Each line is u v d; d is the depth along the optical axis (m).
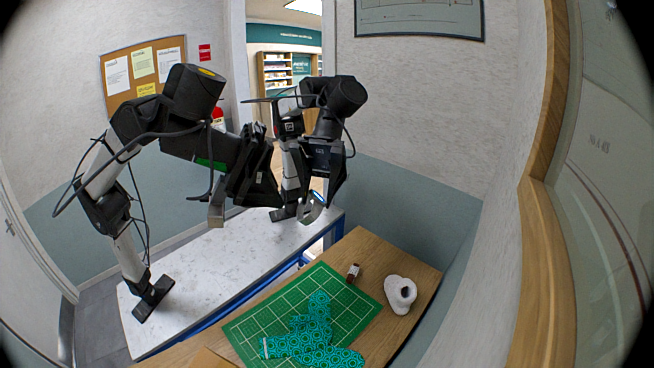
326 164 0.383
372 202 0.826
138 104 0.160
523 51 0.188
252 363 0.328
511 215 0.156
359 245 0.658
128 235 0.317
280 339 0.384
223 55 1.331
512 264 0.101
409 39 0.448
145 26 0.765
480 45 0.312
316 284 0.529
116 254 0.304
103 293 0.955
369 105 0.659
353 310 0.454
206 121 0.216
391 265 0.576
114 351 0.594
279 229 0.769
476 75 0.361
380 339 0.380
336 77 0.315
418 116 0.545
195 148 0.227
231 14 1.037
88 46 0.494
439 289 0.498
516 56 0.251
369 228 0.896
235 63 1.267
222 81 0.191
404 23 0.428
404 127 0.596
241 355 0.341
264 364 0.329
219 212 0.277
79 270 0.857
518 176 0.172
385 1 0.423
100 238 1.031
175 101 0.179
